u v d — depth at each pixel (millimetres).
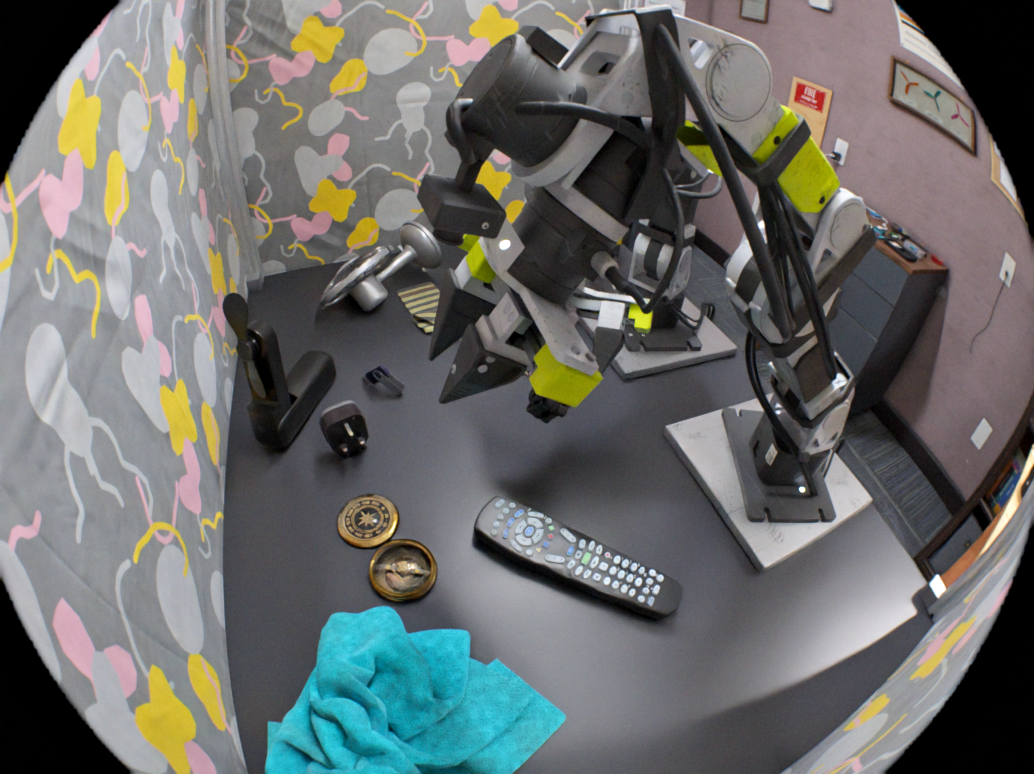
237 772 263
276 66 639
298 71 660
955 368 1314
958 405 1313
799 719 331
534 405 470
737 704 356
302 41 626
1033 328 822
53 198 196
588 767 321
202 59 532
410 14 658
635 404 659
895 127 1308
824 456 486
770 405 486
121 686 177
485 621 428
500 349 267
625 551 489
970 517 976
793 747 309
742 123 206
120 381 305
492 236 237
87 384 251
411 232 799
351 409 537
